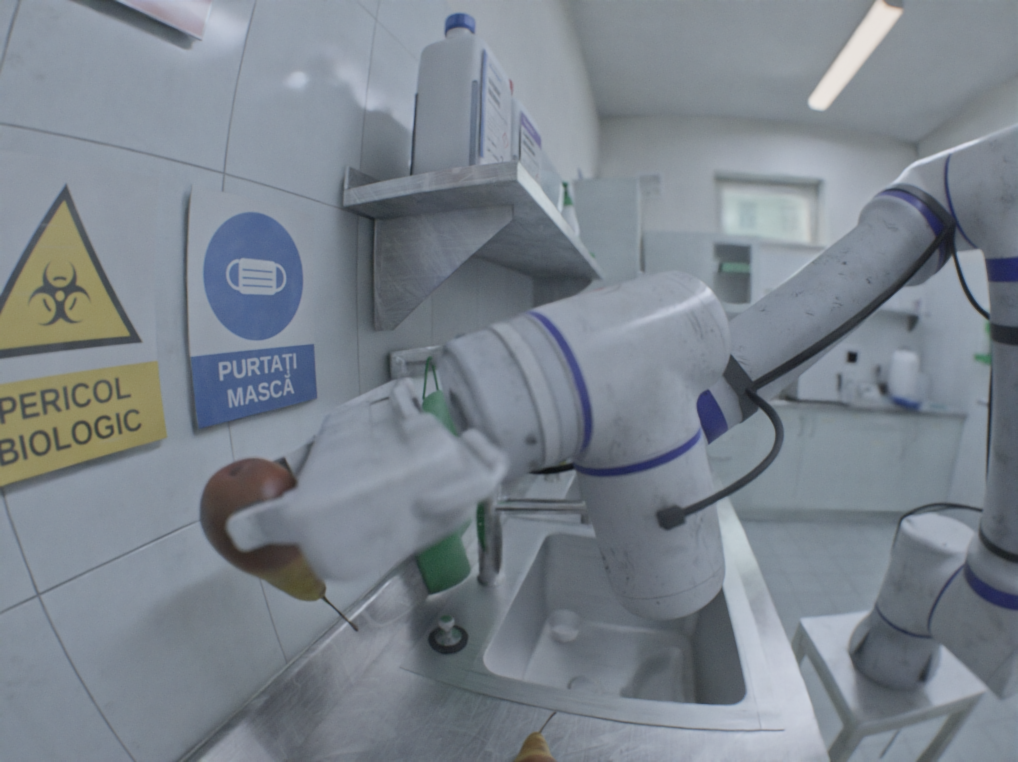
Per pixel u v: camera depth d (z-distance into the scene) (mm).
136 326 214
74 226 155
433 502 144
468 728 388
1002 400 288
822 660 566
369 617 480
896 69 1544
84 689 145
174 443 256
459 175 378
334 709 389
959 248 329
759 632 521
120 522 205
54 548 151
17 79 90
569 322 234
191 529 267
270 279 337
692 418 260
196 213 249
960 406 2074
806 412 2398
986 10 770
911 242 336
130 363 211
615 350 231
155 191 210
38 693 111
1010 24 750
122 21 139
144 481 228
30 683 109
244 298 310
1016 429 267
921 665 432
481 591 665
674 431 248
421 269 489
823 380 2308
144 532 224
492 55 417
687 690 658
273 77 295
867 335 2744
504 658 600
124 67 157
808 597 1727
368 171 470
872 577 1768
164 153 214
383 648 506
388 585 527
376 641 491
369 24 405
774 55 1849
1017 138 187
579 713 410
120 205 185
